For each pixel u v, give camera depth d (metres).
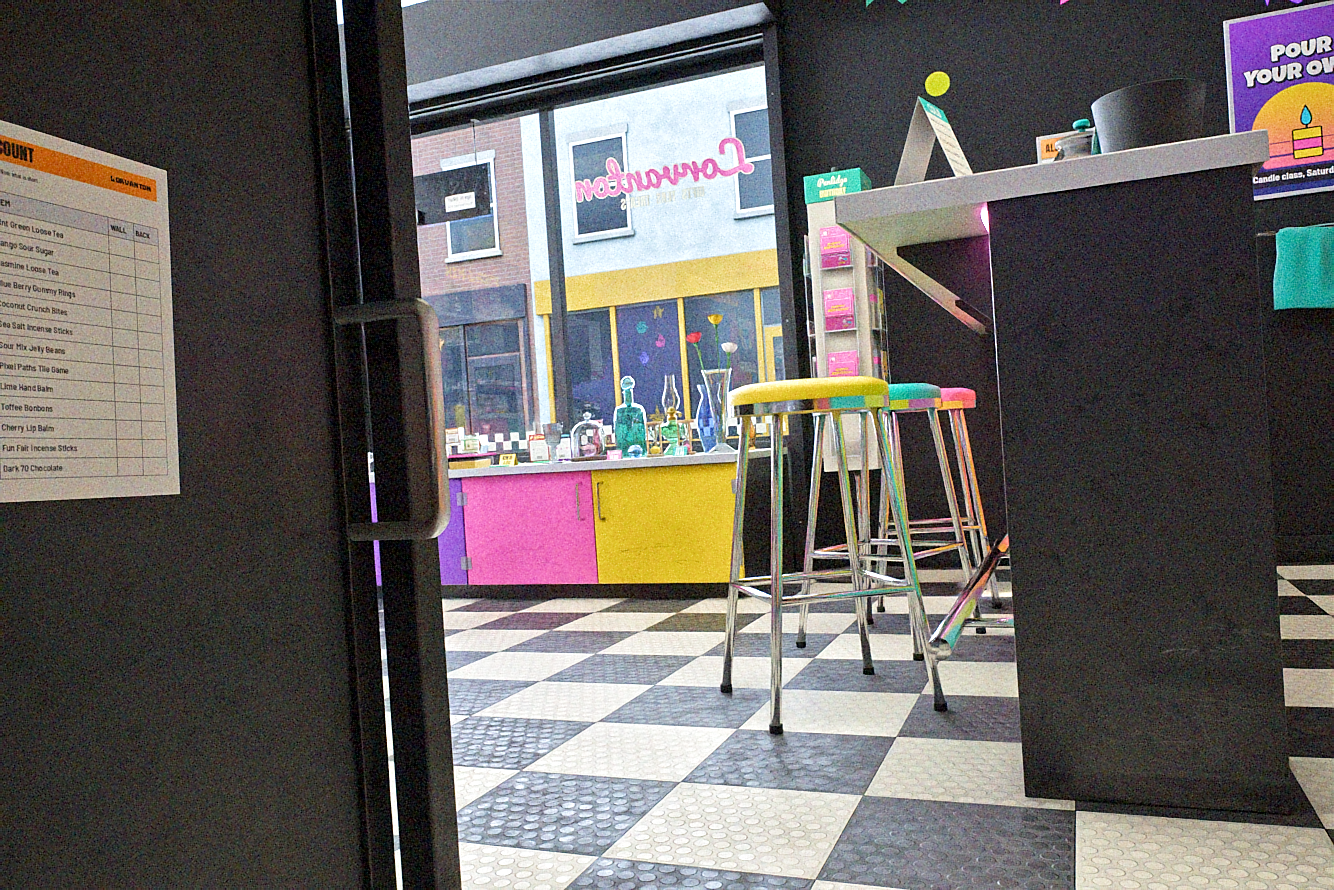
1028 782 1.481
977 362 3.834
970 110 3.815
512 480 3.736
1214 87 3.507
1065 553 1.452
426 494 0.580
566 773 1.732
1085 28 3.656
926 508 3.923
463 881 1.322
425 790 0.569
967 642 2.546
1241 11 3.469
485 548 3.790
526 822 1.516
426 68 4.372
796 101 4.066
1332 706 1.822
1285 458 3.462
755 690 2.209
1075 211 1.433
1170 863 1.238
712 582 3.472
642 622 3.133
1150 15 3.575
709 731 1.923
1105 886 1.190
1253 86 3.450
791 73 4.070
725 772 1.683
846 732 1.860
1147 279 1.401
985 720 1.877
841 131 4.001
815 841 1.376
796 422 3.999
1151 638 1.413
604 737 1.930
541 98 4.603
